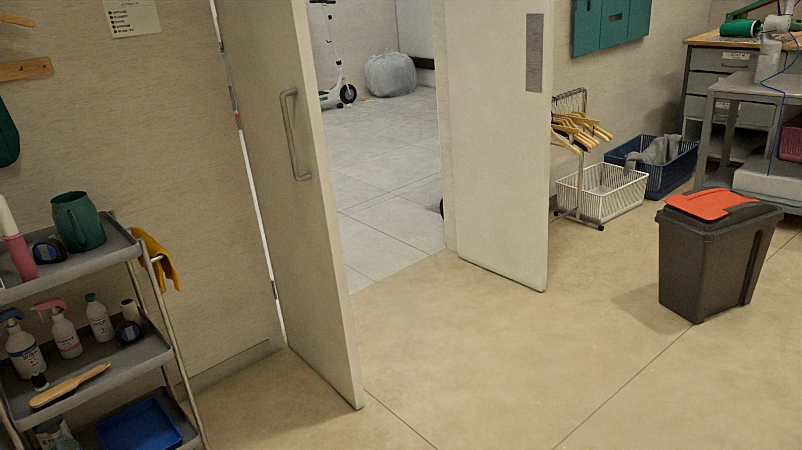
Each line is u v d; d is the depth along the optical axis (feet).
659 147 12.295
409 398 7.108
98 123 5.910
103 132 5.963
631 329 7.959
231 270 7.369
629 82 12.234
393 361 7.768
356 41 21.856
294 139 5.816
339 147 16.571
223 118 6.735
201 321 7.302
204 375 7.525
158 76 6.150
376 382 7.421
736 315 8.051
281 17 5.181
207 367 7.550
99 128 5.929
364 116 19.449
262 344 7.980
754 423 6.334
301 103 5.432
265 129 6.314
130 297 6.631
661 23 12.377
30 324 6.042
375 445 6.484
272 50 5.541
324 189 5.728
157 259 5.429
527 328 8.171
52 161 5.745
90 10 5.593
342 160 15.507
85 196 5.341
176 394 7.341
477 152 8.883
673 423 6.418
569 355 7.577
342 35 21.393
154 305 6.843
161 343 6.013
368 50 22.319
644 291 8.755
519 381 7.214
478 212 9.342
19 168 5.586
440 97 9.311
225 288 7.387
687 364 7.246
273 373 7.761
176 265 6.876
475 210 9.378
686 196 7.752
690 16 13.084
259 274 7.656
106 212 5.954
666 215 7.746
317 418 6.938
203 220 6.933
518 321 8.337
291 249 6.902
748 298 8.178
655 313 8.240
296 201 6.301
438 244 10.687
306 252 6.561
